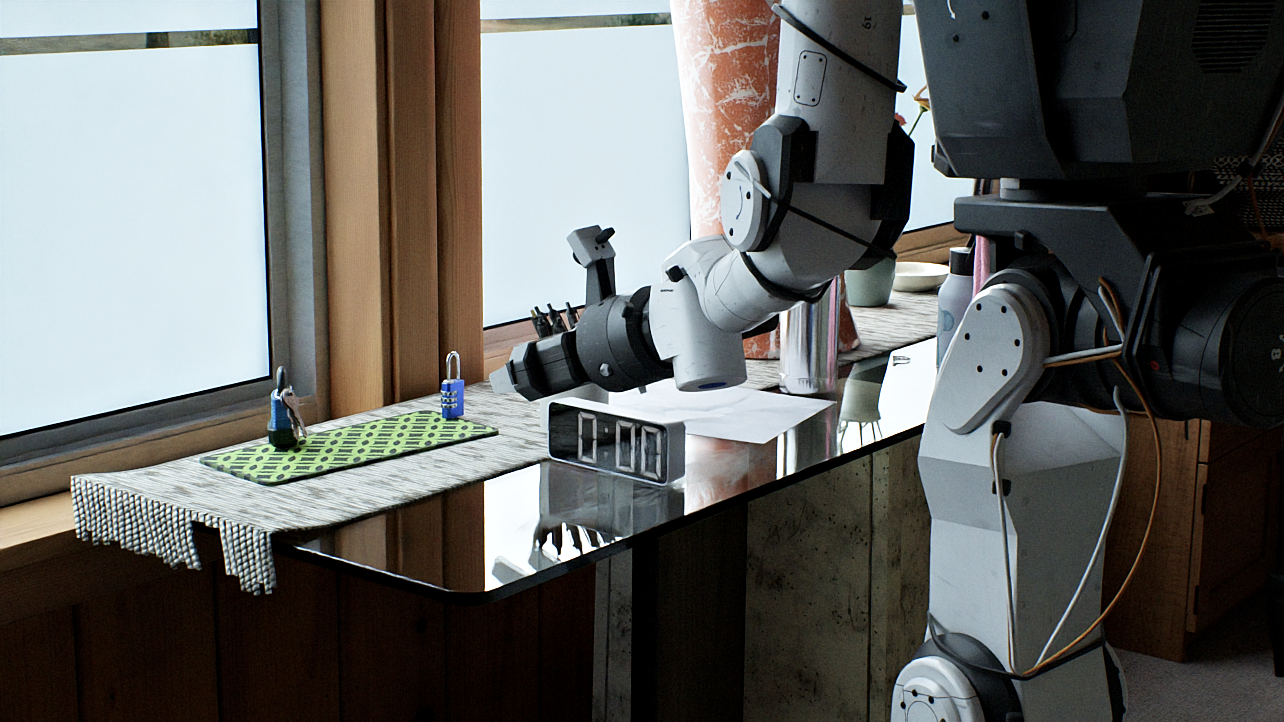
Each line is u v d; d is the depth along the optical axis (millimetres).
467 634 2378
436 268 2217
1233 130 1437
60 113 1964
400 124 2143
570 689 2567
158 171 2074
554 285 2642
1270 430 3635
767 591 2215
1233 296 1378
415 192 2174
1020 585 1588
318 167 2195
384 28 2118
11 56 1909
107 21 1994
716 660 2207
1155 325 1405
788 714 2226
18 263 1949
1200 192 4128
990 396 1530
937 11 1491
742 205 1446
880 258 1481
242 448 1949
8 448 1966
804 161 1402
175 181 2094
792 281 1480
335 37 2148
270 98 2180
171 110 2077
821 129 1395
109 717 1947
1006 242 1599
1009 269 1532
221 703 2069
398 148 2147
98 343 2043
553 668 2530
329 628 2182
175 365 2130
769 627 2222
